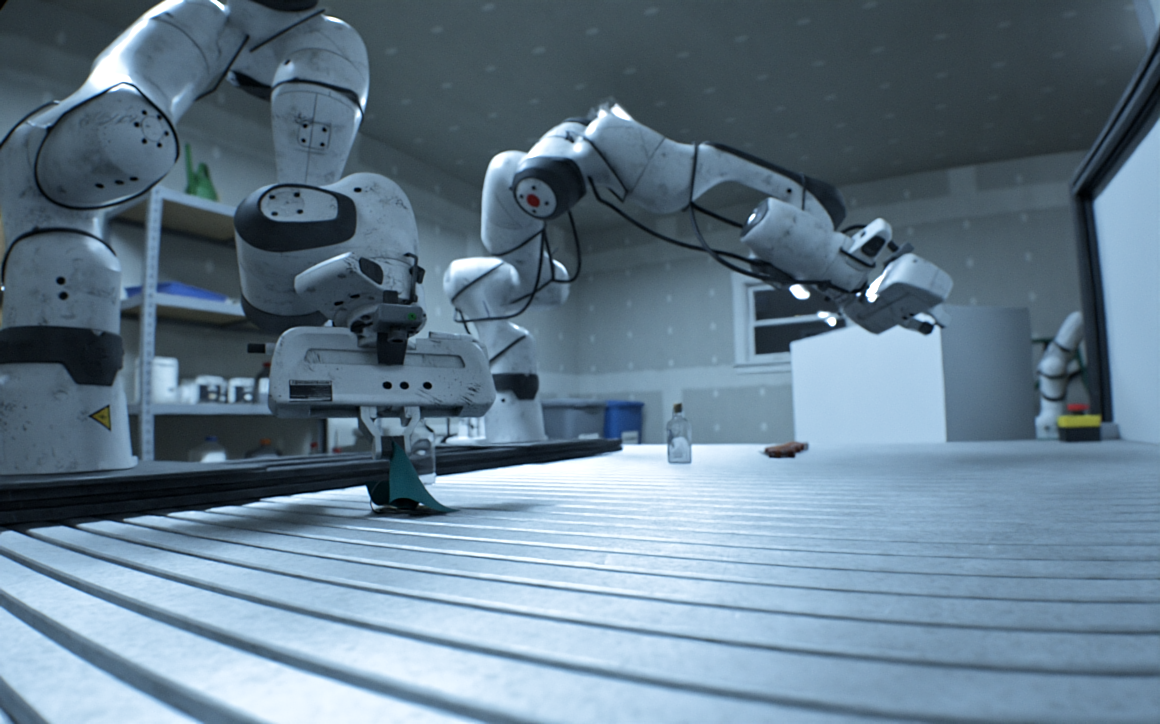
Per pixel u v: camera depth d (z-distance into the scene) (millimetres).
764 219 852
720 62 3101
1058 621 190
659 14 2697
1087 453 869
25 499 431
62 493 458
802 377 2126
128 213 2430
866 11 2644
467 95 3366
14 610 229
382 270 556
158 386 2302
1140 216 971
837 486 612
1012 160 4269
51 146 504
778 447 1065
